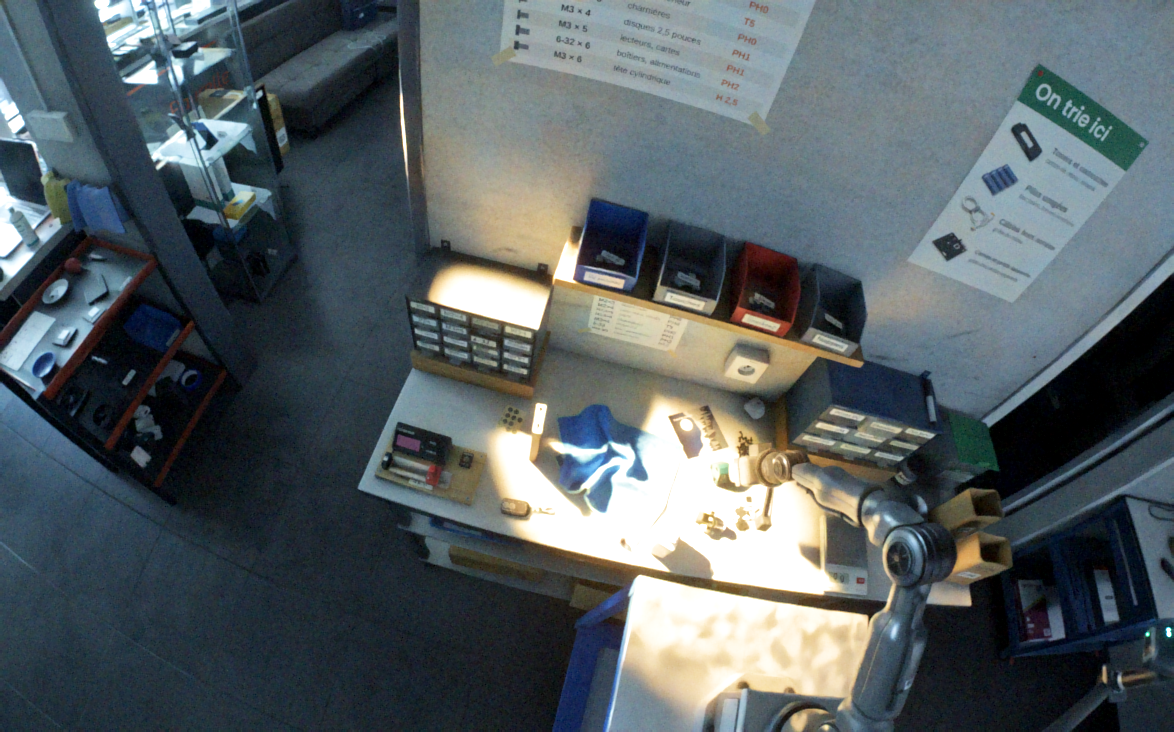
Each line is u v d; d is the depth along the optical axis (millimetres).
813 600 1139
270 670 1267
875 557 985
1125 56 411
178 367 1676
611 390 1160
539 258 999
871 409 939
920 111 600
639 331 1109
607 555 919
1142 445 1164
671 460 1067
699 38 606
